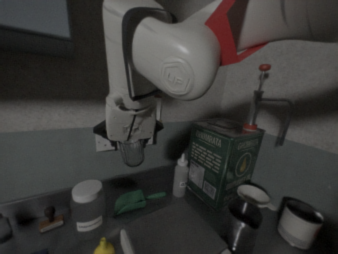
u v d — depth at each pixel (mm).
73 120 532
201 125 643
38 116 480
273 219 618
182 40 136
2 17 188
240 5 181
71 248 452
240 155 586
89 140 579
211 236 434
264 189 721
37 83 455
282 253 489
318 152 544
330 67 500
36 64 442
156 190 728
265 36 190
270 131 677
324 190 538
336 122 499
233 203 505
